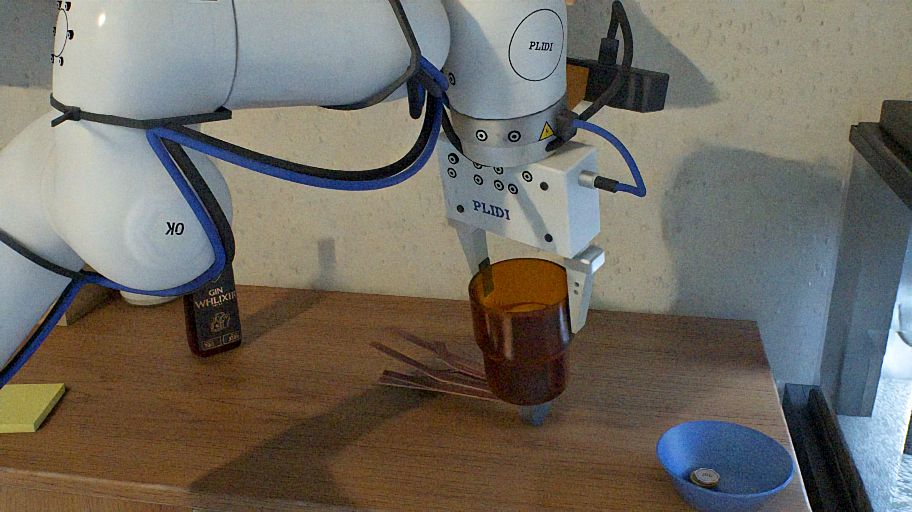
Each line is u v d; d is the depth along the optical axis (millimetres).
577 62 638
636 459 794
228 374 944
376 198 1110
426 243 1119
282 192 1131
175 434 837
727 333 1025
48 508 807
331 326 1049
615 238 1071
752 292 1064
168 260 432
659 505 733
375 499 744
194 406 884
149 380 933
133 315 1082
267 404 887
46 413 868
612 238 1072
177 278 444
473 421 855
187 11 407
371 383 924
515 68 536
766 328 1077
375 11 462
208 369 954
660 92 621
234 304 978
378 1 464
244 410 876
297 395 902
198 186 422
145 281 436
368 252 1139
